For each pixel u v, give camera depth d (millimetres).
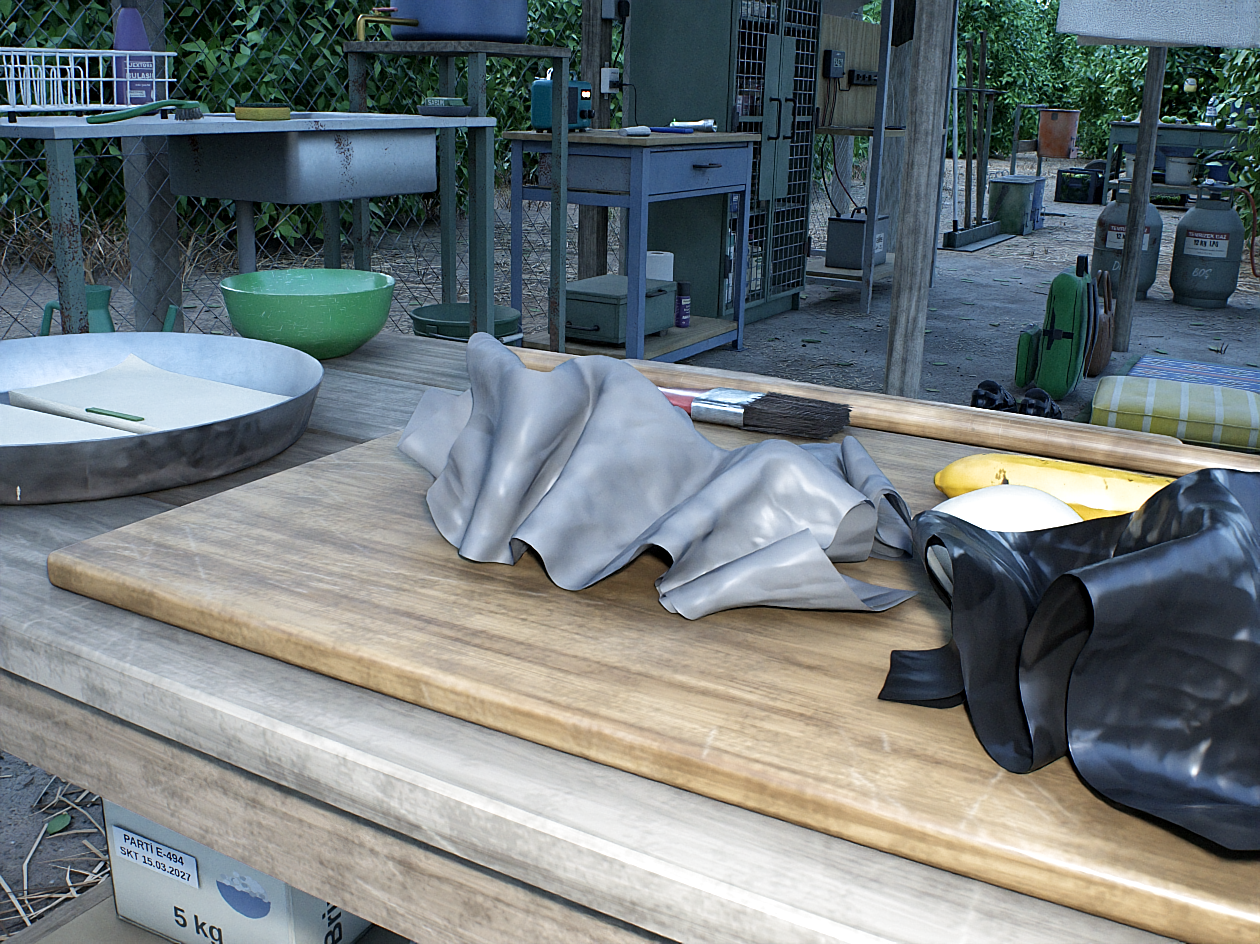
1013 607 422
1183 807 351
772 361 4168
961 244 7513
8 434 761
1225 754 379
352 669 481
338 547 582
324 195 2562
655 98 4415
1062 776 400
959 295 5695
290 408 765
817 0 4781
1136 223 4378
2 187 5848
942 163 5725
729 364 4102
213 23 6151
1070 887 356
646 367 961
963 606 409
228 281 1073
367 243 3247
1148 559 357
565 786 421
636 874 384
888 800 385
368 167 2662
